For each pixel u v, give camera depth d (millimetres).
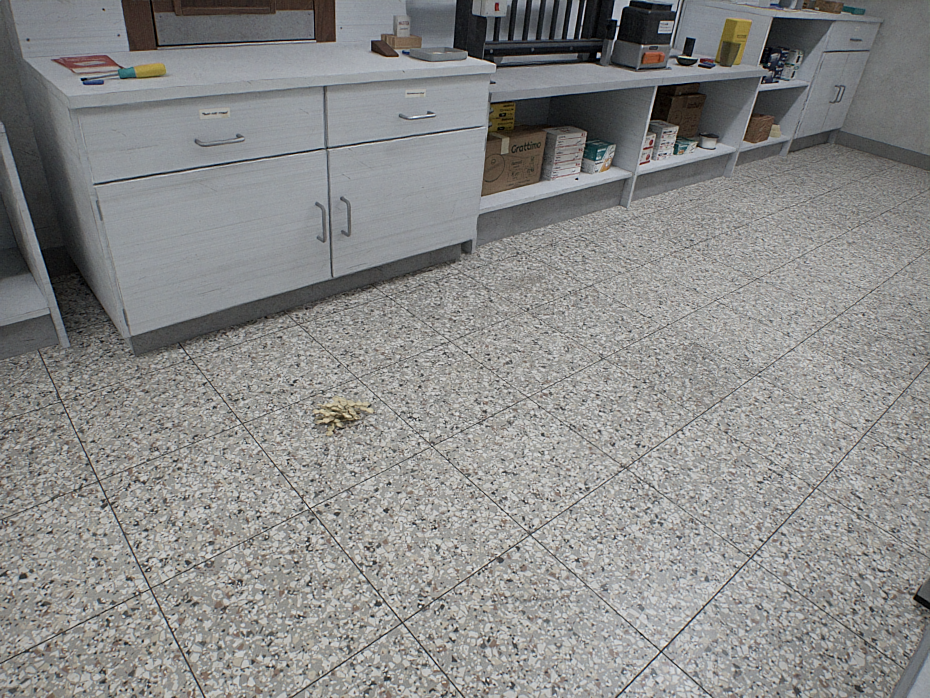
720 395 1593
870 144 4004
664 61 2550
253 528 1129
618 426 1457
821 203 3018
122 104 1207
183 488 1193
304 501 1193
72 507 1130
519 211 2304
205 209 1418
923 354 1857
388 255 1854
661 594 1080
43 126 1456
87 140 1197
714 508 1261
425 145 1748
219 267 1510
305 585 1040
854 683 960
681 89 3024
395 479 1261
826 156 3838
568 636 1000
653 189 2854
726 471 1356
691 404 1551
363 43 1909
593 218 2569
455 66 1684
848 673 974
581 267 2165
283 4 1736
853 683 960
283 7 1740
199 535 1105
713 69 2727
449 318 1806
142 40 1550
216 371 1509
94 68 1332
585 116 2717
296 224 1596
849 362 1782
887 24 3726
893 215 2970
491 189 2235
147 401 1396
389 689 905
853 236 2668
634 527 1204
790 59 3375
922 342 1920
